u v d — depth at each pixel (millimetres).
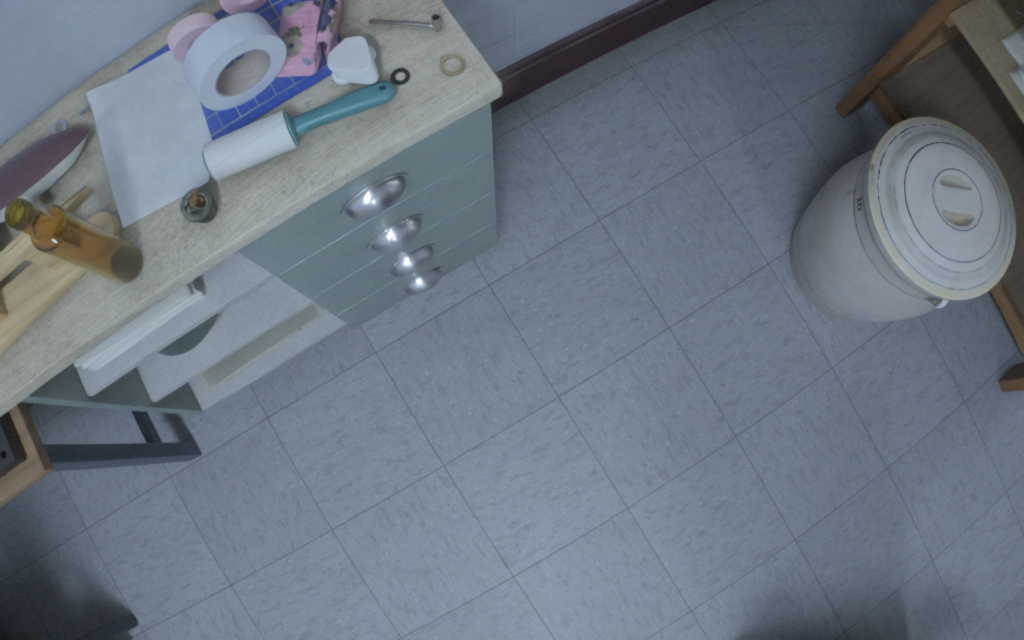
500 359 1691
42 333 803
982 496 1611
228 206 820
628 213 1737
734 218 1731
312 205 890
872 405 1657
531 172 1756
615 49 1803
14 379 795
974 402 1649
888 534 1607
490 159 1102
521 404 1675
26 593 1615
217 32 726
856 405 1658
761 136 1763
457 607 1608
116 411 1687
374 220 1066
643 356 1686
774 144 1759
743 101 1778
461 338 1700
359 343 1702
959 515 1606
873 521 1613
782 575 1601
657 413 1666
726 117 1771
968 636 1553
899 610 1575
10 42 703
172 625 1604
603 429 1663
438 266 1531
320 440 1670
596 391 1676
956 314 1685
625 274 1715
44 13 703
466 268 1724
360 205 945
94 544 1645
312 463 1662
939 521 1606
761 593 1596
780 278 1708
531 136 1770
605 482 1645
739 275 1710
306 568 1625
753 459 1645
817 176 1745
